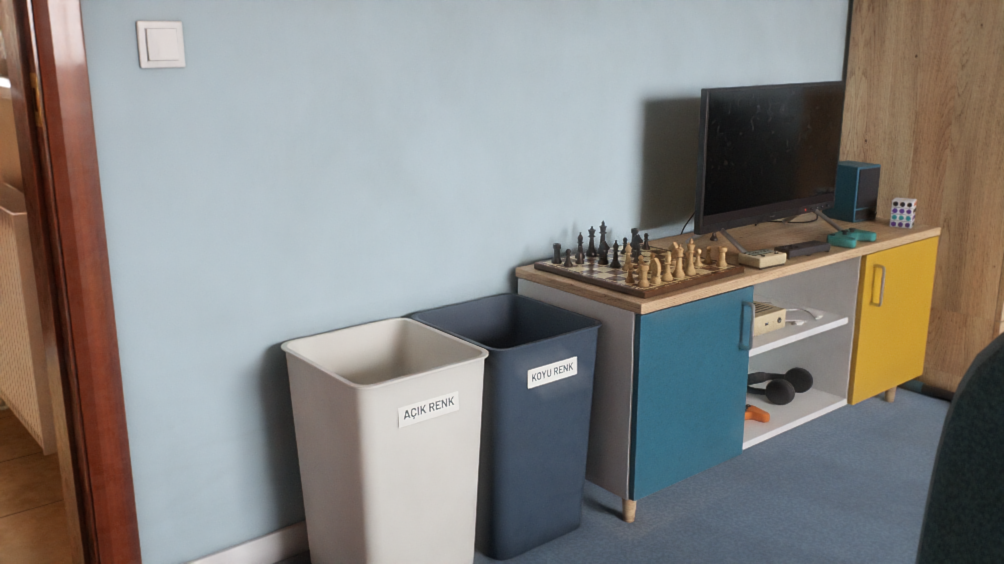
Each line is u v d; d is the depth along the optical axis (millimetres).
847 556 2080
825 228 2777
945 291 2933
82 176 1647
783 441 2665
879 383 2752
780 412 2592
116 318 1747
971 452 725
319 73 1909
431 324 2069
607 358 2117
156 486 1862
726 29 2680
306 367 1861
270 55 1836
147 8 1674
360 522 1812
